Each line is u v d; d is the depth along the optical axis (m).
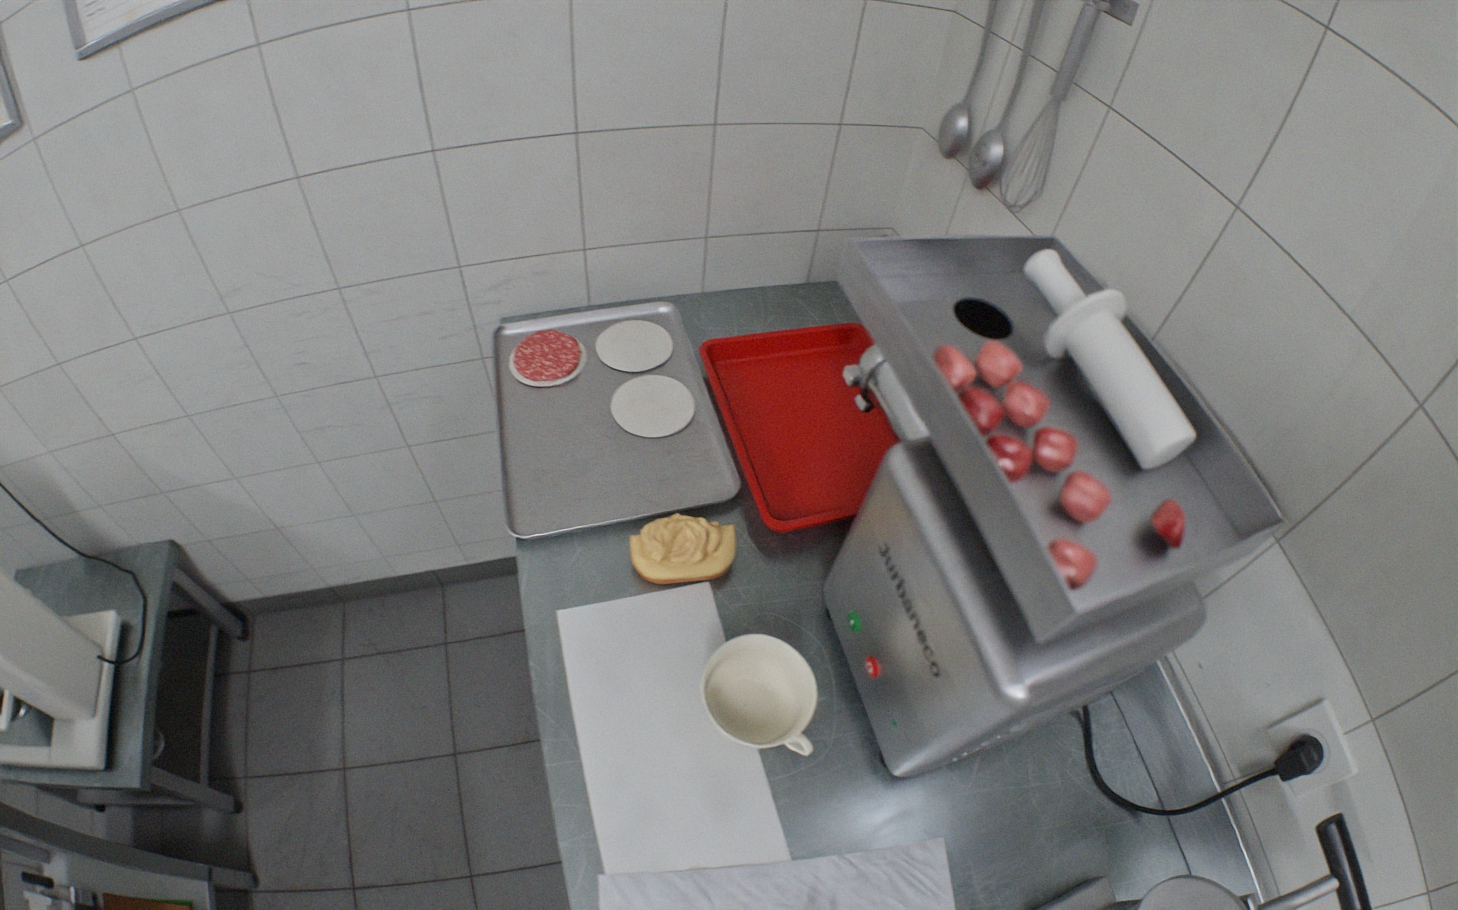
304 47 0.571
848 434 0.893
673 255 1.009
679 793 0.587
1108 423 0.455
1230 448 0.399
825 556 0.773
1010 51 0.682
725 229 0.994
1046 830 0.582
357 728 1.367
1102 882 0.519
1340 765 0.385
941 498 0.467
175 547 1.150
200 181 0.640
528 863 1.240
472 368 1.076
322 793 1.253
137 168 0.578
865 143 0.922
